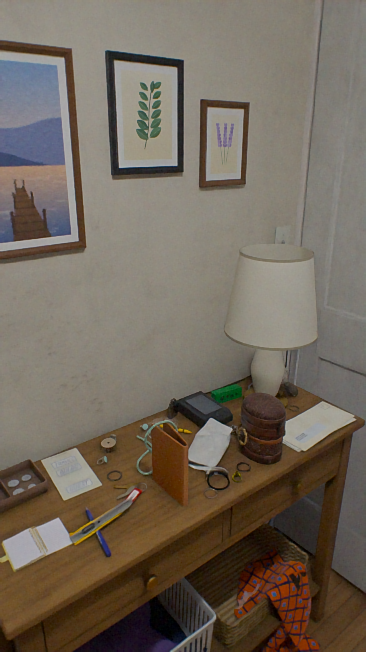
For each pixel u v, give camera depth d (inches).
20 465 42.27
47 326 42.02
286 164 54.78
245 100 48.31
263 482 41.67
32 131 36.09
